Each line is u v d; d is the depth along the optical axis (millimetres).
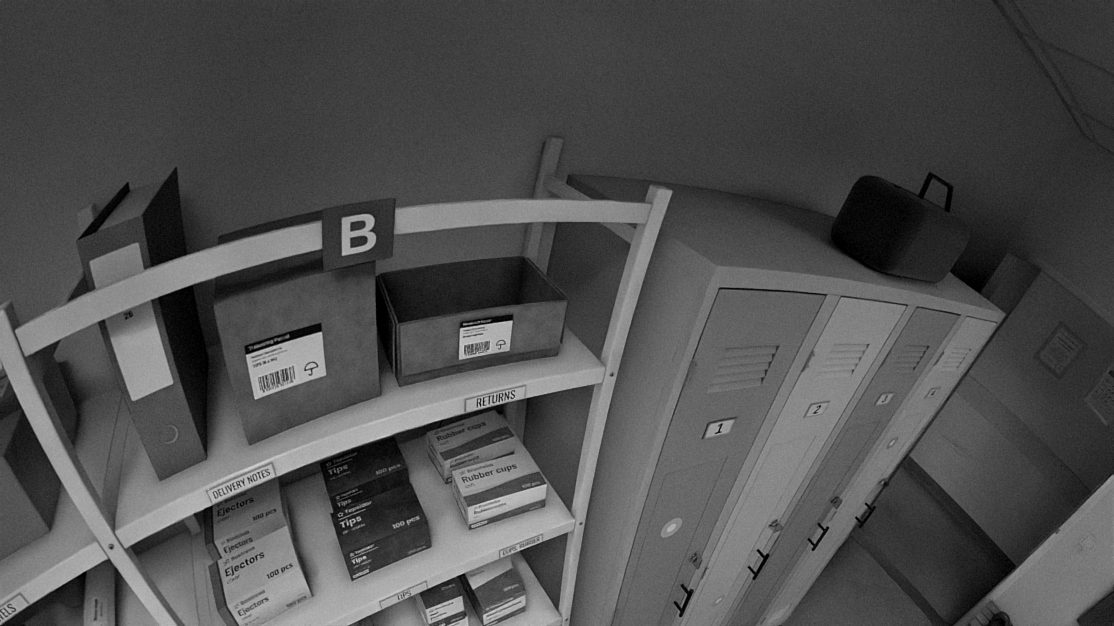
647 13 497
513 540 940
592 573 1231
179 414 314
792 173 1041
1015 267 1380
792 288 753
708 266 627
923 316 1092
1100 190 1543
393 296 587
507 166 632
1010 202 1662
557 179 669
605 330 835
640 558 1158
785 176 1039
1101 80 824
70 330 129
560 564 1353
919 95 964
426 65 379
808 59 738
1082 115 1205
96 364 284
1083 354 2890
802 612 2865
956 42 817
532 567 1525
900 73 868
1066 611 2593
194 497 362
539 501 989
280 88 251
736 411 954
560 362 723
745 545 1524
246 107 235
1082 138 1451
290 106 285
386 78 355
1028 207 1764
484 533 920
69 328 127
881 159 1140
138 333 215
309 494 783
